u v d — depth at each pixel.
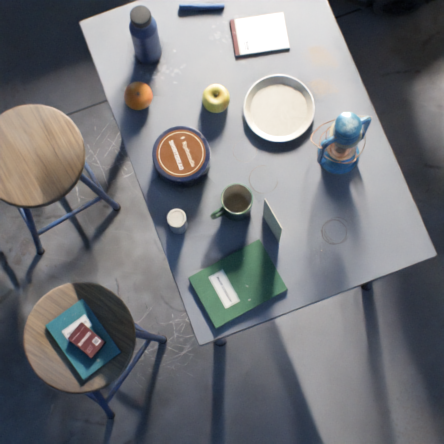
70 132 2.950
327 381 3.233
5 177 2.924
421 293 3.292
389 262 2.566
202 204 2.608
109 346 2.798
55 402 3.232
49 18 3.526
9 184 2.919
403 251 2.572
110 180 3.393
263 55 2.696
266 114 2.655
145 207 3.370
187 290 2.558
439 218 3.346
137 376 3.246
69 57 3.493
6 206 3.378
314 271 2.564
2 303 3.306
